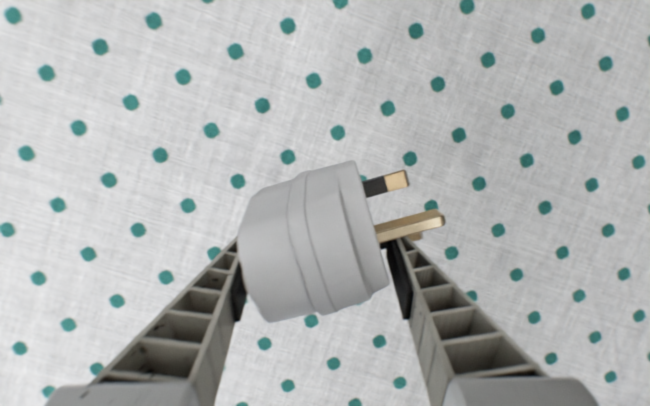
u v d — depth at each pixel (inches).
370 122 12.69
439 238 13.43
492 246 13.61
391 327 13.79
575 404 2.60
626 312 14.35
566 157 13.32
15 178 12.18
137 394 2.65
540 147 13.21
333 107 12.53
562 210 13.59
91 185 12.37
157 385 2.72
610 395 14.82
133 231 12.67
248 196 12.76
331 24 12.16
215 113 12.31
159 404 2.59
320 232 3.89
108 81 11.95
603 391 14.78
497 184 13.29
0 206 12.27
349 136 12.71
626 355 14.62
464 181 13.20
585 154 13.35
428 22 12.35
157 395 2.65
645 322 14.47
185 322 3.59
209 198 12.69
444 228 13.39
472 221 13.42
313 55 12.26
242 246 4.03
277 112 12.44
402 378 14.11
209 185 12.62
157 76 12.03
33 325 12.90
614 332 14.44
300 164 12.73
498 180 13.27
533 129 13.10
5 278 12.61
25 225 12.41
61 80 11.85
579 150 13.32
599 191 13.58
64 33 11.67
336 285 3.97
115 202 12.50
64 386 2.72
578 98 13.05
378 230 4.43
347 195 4.20
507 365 3.30
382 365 13.98
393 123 12.74
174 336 3.74
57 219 12.45
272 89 12.32
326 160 12.77
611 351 14.55
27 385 13.18
